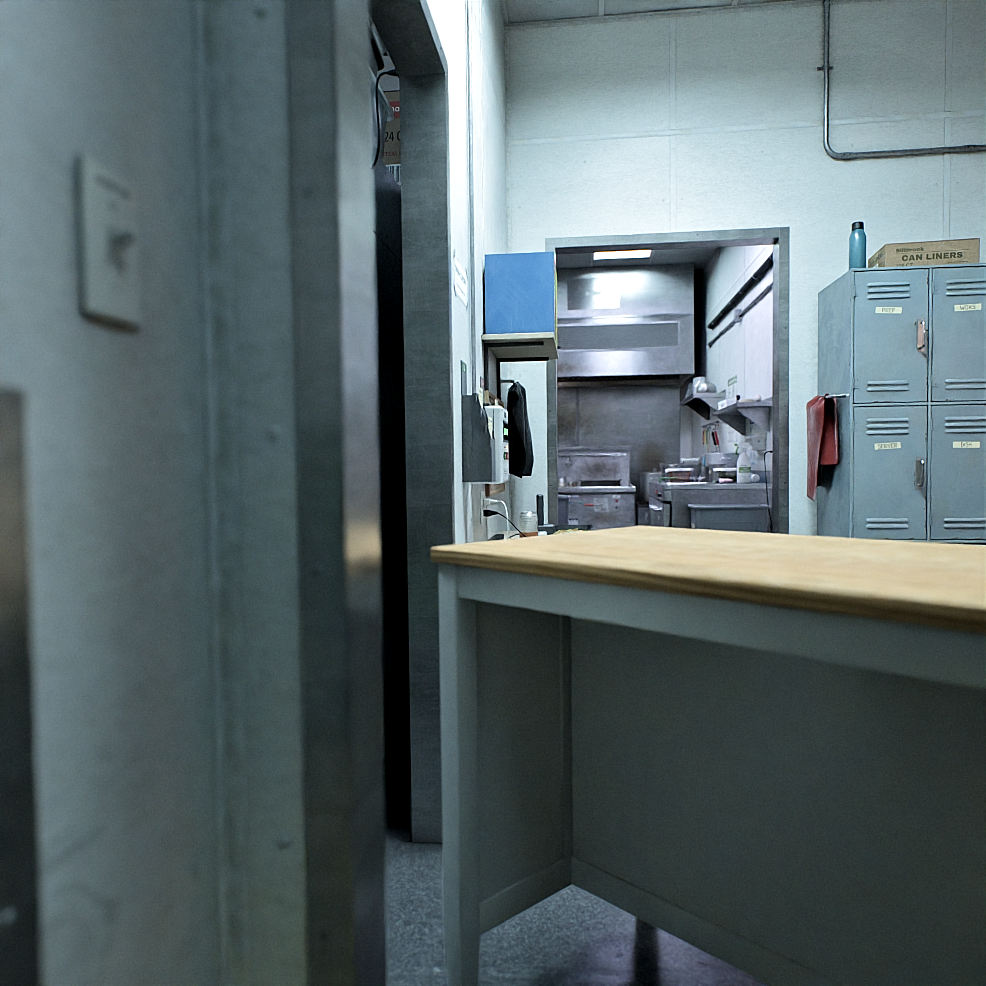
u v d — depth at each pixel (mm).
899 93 3610
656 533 1648
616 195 3771
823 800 1237
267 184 765
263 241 768
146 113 664
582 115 3775
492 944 1730
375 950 862
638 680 1493
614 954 1690
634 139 3751
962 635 814
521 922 1811
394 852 2146
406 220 2138
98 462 593
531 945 1724
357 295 813
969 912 1092
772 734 1296
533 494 3871
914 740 1136
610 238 3778
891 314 3197
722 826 1371
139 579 646
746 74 3682
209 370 764
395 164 3024
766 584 954
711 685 1377
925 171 3610
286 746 785
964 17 3567
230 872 794
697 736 1402
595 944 1725
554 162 3798
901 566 1088
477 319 2734
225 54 763
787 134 3672
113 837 609
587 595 1184
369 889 840
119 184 613
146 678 652
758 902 1326
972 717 1080
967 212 3596
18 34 515
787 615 953
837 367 3384
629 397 9655
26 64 522
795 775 1270
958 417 3181
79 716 569
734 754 1349
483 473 2354
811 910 1259
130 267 627
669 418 9610
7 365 501
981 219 3590
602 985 1590
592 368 8463
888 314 3198
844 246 3662
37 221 530
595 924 1800
